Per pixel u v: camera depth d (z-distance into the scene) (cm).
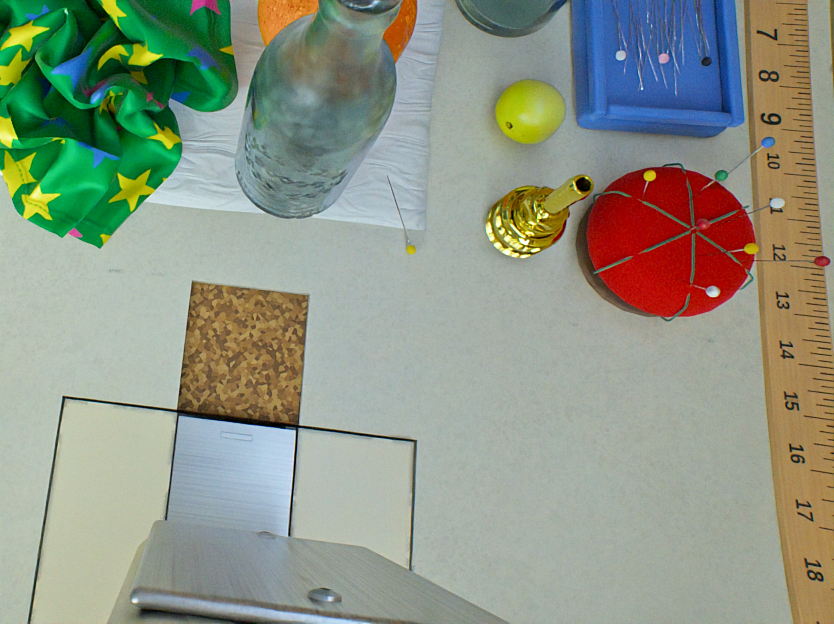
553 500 40.1
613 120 43.4
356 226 43.6
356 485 40.3
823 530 39.4
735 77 42.9
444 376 41.6
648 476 40.4
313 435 40.9
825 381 41.1
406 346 42.0
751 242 39.2
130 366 41.8
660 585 39.2
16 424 41.1
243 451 40.7
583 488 40.2
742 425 41.0
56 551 39.6
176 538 24.3
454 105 45.3
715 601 39.0
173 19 45.0
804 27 45.9
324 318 42.4
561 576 39.2
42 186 42.9
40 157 44.2
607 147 44.7
